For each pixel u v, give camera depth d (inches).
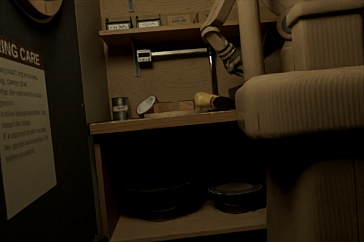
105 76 54.85
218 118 39.51
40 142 23.60
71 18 35.98
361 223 22.82
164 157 56.67
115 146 52.22
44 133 24.55
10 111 19.42
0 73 18.65
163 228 43.06
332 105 21.75
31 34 23.93
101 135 41.65
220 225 42.18
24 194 20.20
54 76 28.23
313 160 23.00
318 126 21.90
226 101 42.84
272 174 30.06
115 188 48.33
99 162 40.00
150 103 53.10
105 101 52.49
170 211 46.07
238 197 45.27
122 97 52.50
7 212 17.91
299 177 23.77
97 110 45.37
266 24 51.02
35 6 23.58
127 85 56.80
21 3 22.65
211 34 39.65
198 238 57.20
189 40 57.38
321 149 22.79
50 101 26.60
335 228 23.01
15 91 20.35
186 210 49.94
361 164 22.51
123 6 56.60
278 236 28.38
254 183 48.04
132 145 56.30
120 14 56.59
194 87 57.53
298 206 24.06
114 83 56.65
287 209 25.92
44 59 26.16
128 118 53.06
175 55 57.26
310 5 23.95
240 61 41.24
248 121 23.90
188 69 57.43
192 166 56.99
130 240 40.34
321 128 21.91
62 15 32.55
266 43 58.25
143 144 56.42
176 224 44.13
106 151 44.02
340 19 23.99
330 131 21.92
